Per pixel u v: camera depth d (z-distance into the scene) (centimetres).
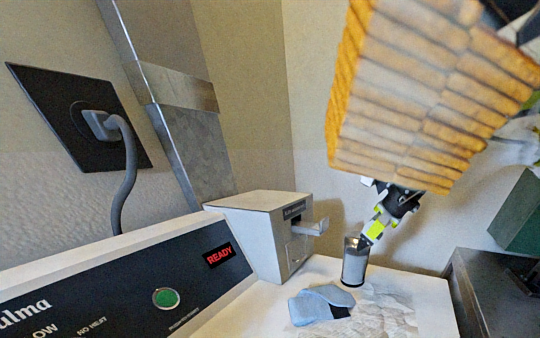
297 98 65.4
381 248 89.4
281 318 41.2
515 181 57.2
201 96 37.2
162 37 29.5
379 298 46.6
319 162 76.1
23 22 20.8
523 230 49.4
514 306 43.2
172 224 35.9
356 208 82.1
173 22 30.1
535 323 38.9
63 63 24.2
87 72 26.3
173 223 36.4
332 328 38.8
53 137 25.3
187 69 33.8
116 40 27.0
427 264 85.5
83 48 25.3
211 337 37.1
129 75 29.6
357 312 42.6
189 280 36.2
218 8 38.8
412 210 33.5
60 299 22.5
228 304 45.0
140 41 27.4
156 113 32.7
